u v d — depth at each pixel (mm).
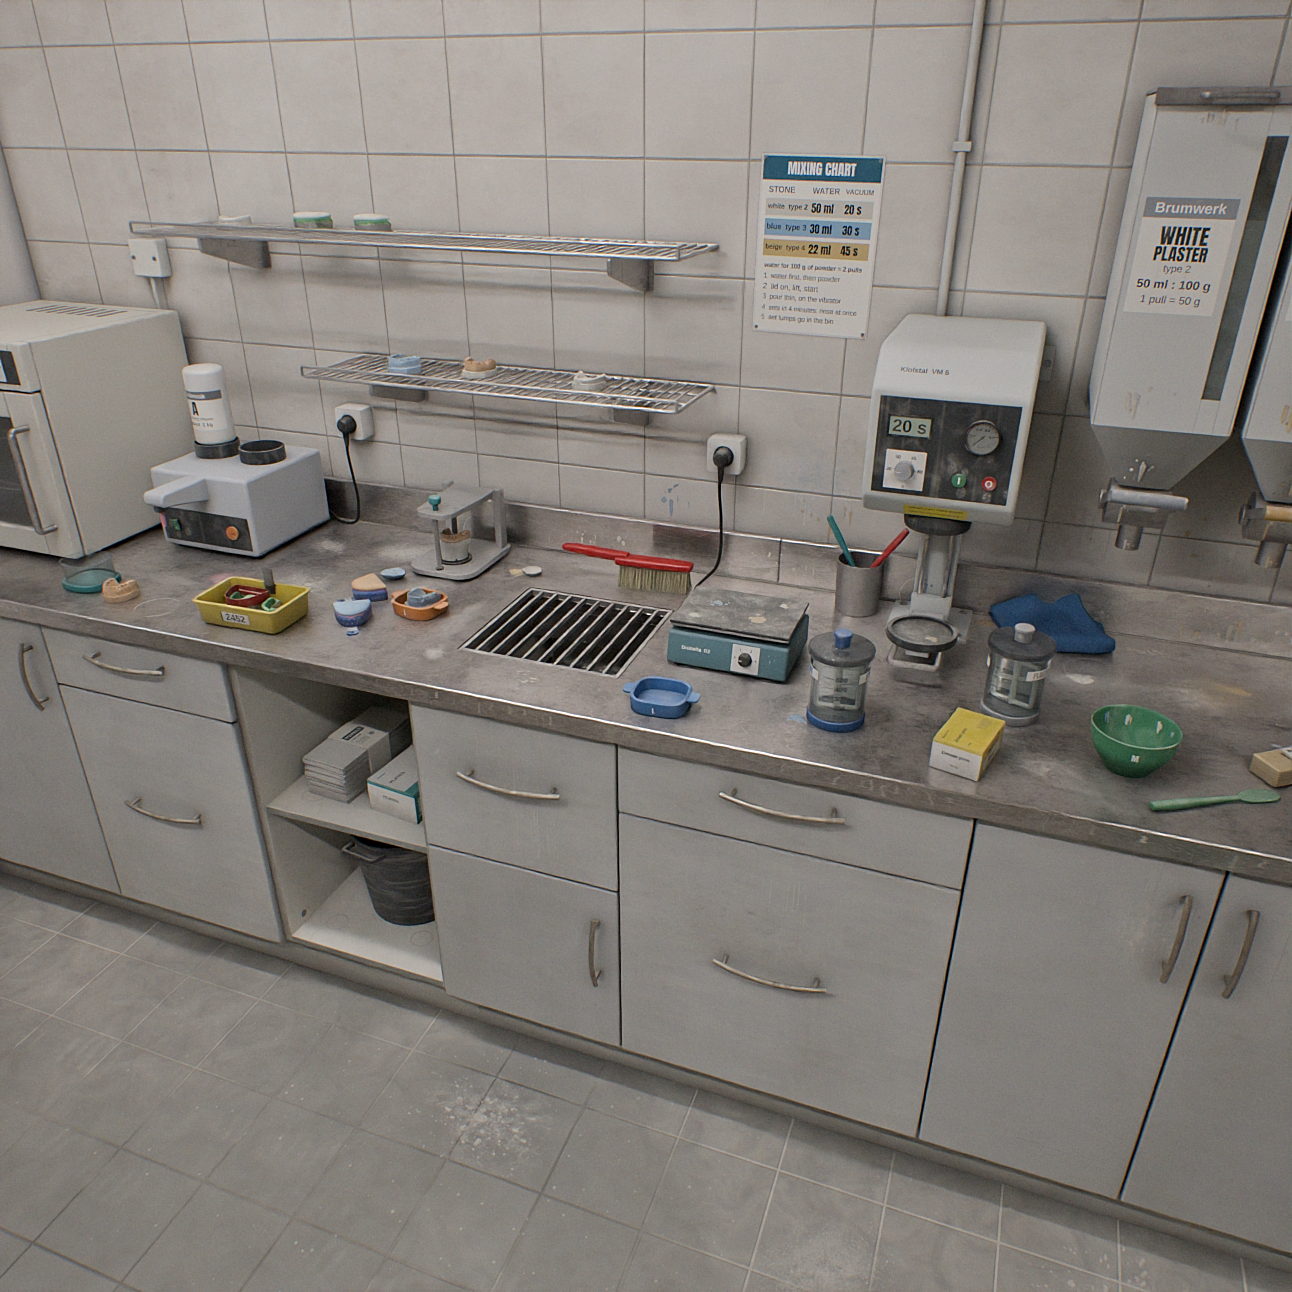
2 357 2025
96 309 2363
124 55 2163
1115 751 1484
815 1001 1798
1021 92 1636
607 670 1813
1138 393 1500
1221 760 1561
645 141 1869
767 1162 1950
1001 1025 1677
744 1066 1933
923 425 1582
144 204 2306
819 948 1742
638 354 2051
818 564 2094
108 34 2155
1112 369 1499
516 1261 1780
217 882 2271
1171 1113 1634
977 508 1612
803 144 1780
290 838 2232
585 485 2222
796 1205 1873
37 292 2521
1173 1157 1671
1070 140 1641
